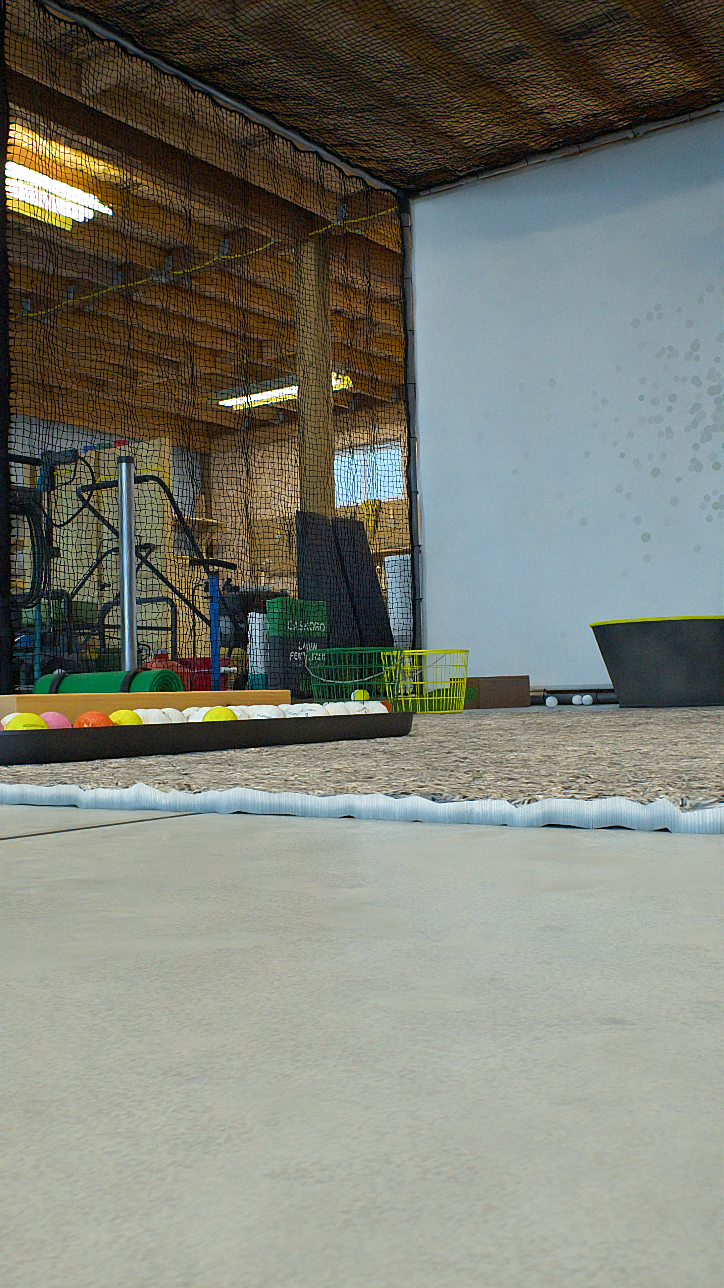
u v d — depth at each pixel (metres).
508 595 5.626
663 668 4.053
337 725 1.541
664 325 5.217
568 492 5.435
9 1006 0.267
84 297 7.917
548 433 5.495
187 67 4.602
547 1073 0.210
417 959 0.304
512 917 0.357
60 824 0.668
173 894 0.416
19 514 4.551
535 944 0.318
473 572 5.742
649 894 0.390
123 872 0.473
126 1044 0.235
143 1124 0.190
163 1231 0.151
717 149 5.108
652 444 5.229
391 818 0.643
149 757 1.247
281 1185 0.165
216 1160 0.174
